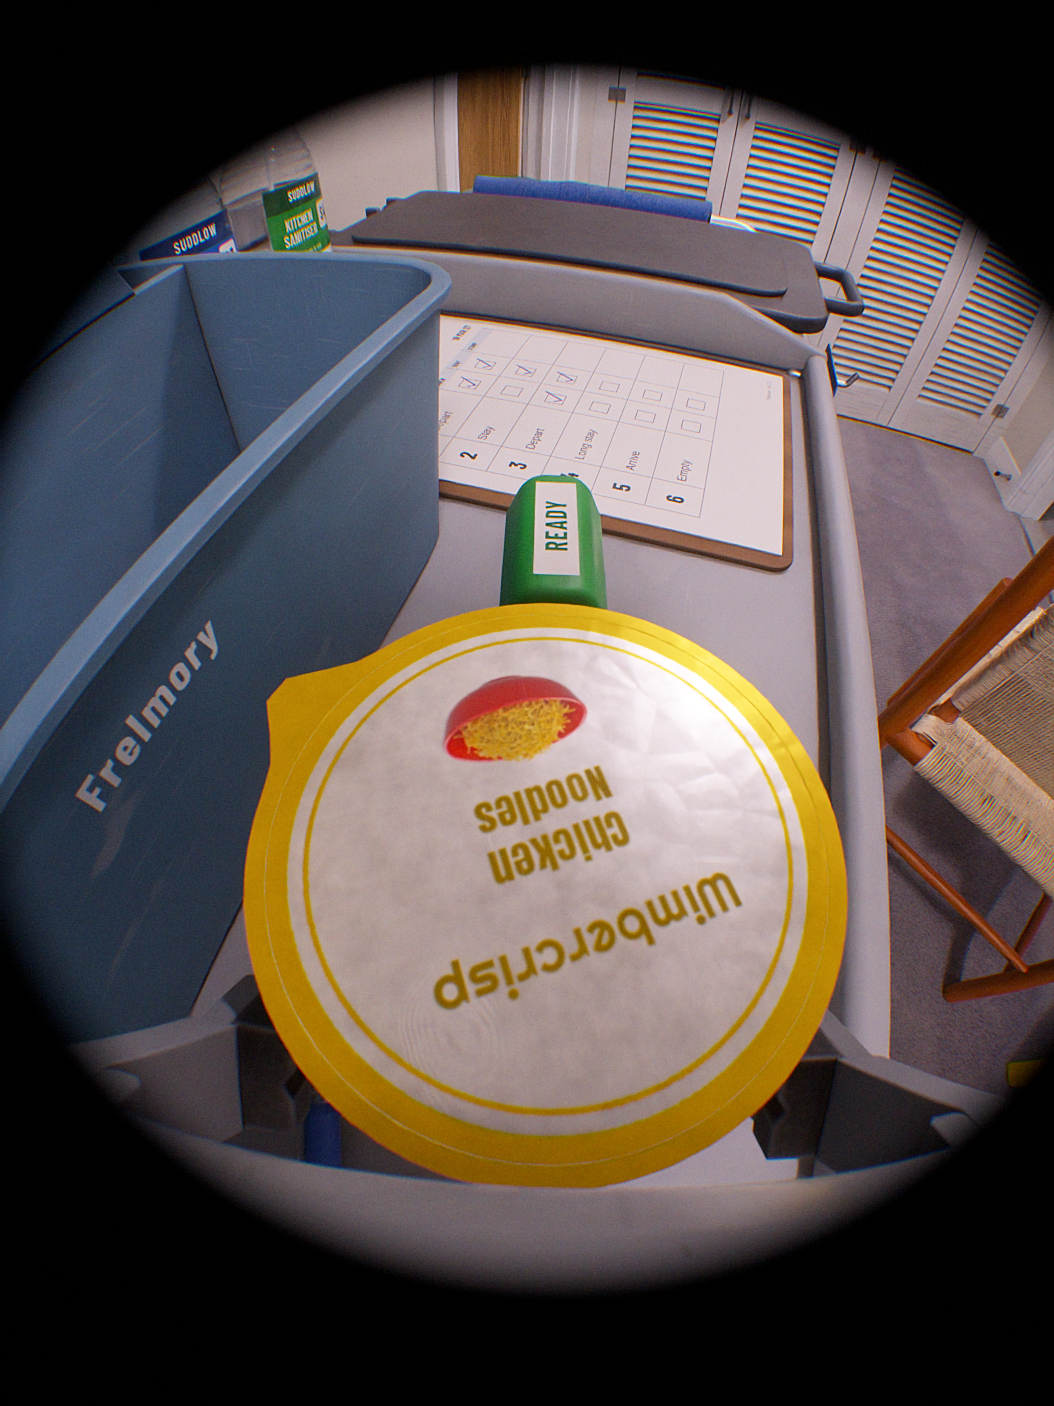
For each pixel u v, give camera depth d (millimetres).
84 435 181
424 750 88
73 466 180
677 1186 131
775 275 424
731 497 294
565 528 161
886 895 164
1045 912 885
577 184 579
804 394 383
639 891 77
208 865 139
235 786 144
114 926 105
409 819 82
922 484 1918
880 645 1444
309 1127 127
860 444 2040
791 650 241
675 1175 133
